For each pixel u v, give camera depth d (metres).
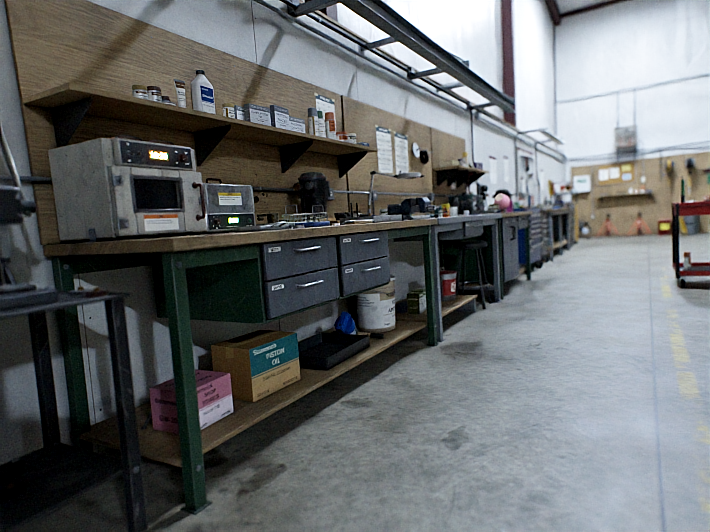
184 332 1.592
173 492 1.764
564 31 14.235
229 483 1.794
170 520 1.597
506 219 5.272
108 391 2.126
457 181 6.018
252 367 2.150
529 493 1.607
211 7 2.659
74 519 1.651
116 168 1.705
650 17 13.198
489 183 7.397
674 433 1.967
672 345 3.149
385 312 3.313
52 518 1.669
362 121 4.020
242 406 2.115
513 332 3.728
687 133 13.050
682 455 1.798
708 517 1.450
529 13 11.397
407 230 3.117
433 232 3.521
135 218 1.764
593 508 1.513
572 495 1.584
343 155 3.657
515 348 3.291
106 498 1.763
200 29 2.590
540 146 11.035
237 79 2.787
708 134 12.836
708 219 12.970
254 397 2.159
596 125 14.070
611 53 13.711
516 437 2.002
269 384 2.241
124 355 1.493
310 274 2.164
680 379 2.549
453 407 2.350
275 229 2.075
